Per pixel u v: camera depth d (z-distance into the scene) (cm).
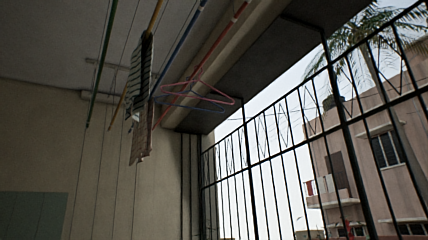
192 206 265.2
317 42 170.5
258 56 180.1
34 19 179.2
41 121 235.1
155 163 264.6
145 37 122.5
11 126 224.5
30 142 225.9
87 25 184.9
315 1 141.7
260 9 145.9
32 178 217.6
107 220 229.3
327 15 150.7
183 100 231.1
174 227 250.8
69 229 215.8
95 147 246.2
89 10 173.7
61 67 225.0
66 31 189.2
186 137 289.7
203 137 299.0
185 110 248.1
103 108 262.3
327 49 154.3
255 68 192.1
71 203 222.7
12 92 233.9
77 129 245.2
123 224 233.4
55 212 202.4
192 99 230.2
